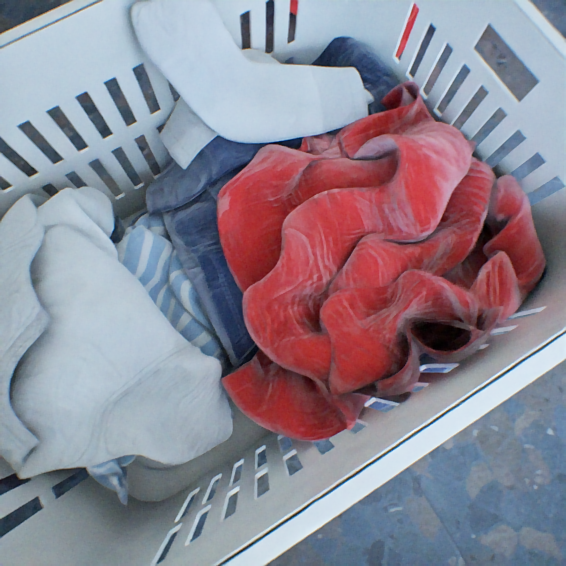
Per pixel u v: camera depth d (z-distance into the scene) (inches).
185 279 17.47
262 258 17.19
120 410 15.13
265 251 17.23
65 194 16.74
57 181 19.12
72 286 14.94
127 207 22.78
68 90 16.12
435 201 14.73
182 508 17.11
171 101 18.93
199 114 17.24
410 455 11.00
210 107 17.12
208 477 19.47
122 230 19.79
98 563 14.80
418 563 19.58
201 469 20.37
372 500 20.20
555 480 20.41
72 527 15.83
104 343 14.29
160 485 20.20
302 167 16.96
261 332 15.36
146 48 15.34
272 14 26.72
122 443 14.91
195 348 15.57
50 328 14.53
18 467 14.04
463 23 16.10
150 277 17.53
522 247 15.82
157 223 19.26
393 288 14.91
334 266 15.73
